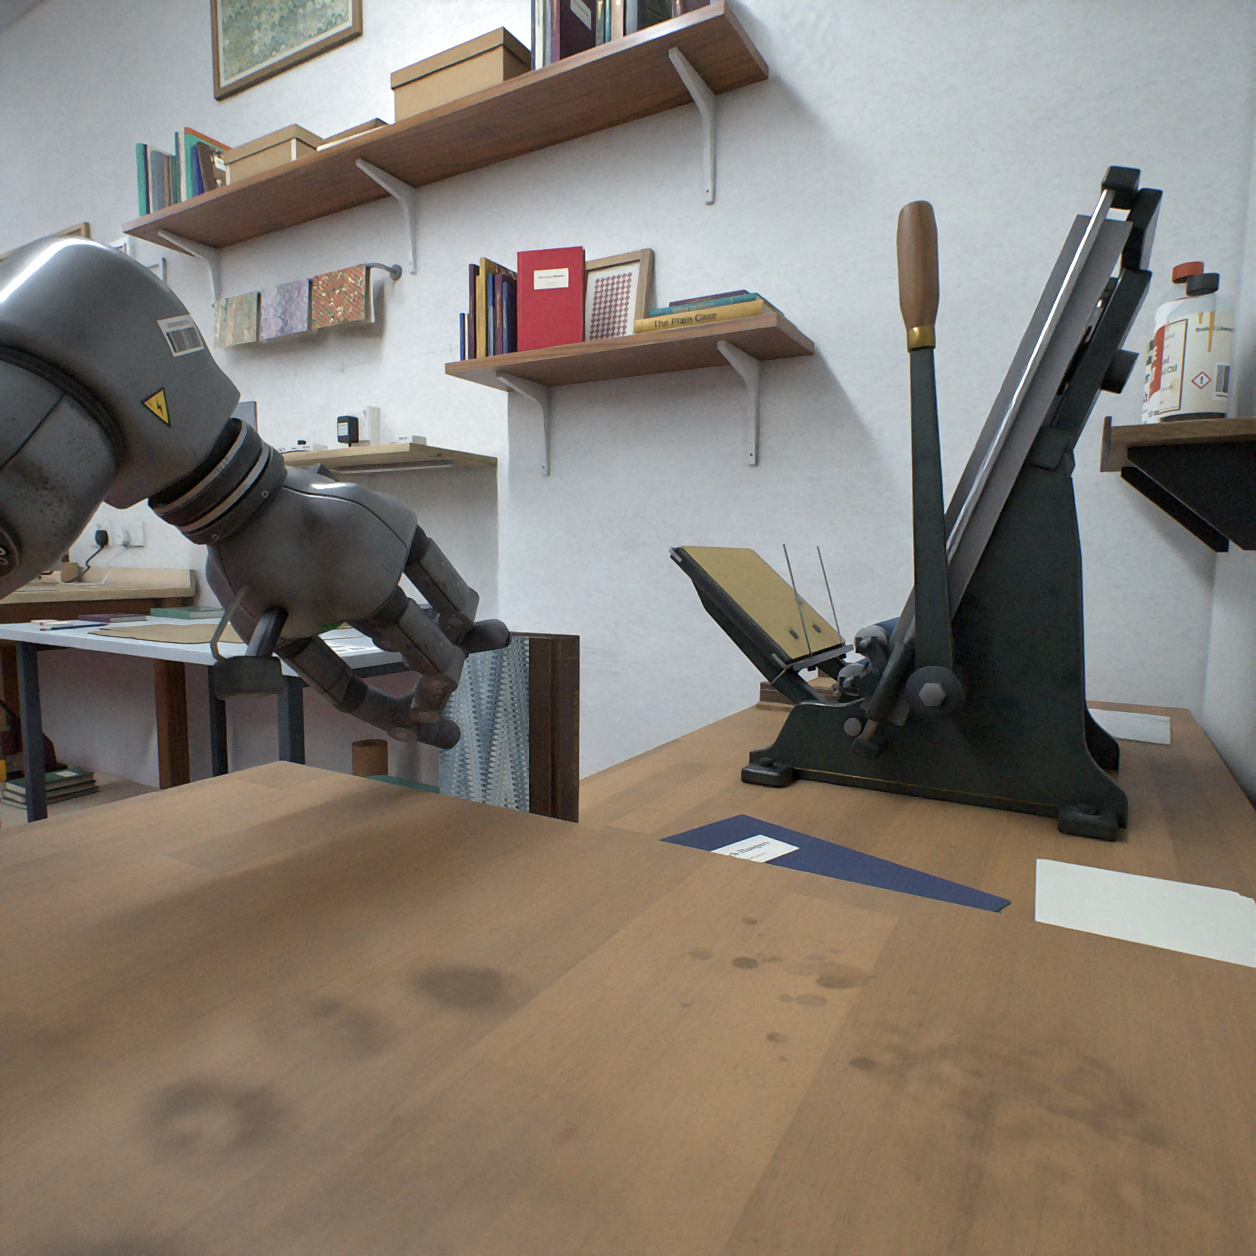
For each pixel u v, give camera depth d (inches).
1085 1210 6.51
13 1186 6.65
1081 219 25.92
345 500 15.03
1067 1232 6.30
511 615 78.55
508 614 78.73
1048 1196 6.65
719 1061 8.39
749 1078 8.12
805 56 59.78
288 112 88.50
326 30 84.01
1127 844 25.96
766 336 56.39
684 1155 7.07
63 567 114.03
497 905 12.08
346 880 12.95
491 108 65.62
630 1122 7.47
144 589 98.13
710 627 67.74
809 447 62.13
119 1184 6.68
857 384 59.89
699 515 67.37
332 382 88.60
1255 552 38.09
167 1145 7.13
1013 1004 9.52
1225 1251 6.14
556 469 74.36
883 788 31.47
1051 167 52.43
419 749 86.57
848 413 60.40
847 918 11.75
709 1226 6.32
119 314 12.20
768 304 55.79
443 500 81.78
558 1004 9.43
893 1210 6.49
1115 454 42.19
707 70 60.23
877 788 31.59
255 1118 7.48
